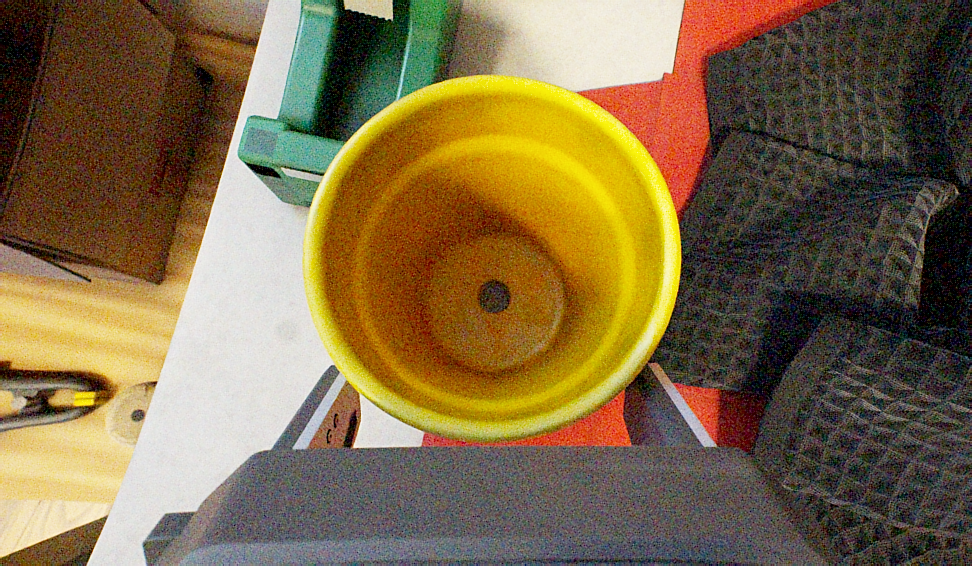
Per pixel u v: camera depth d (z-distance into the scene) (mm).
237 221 253
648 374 164
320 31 236
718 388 245
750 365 236
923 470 212
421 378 179
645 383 159
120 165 629
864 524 239
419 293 234
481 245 246
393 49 257
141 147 655
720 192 256
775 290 226
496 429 146
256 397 240
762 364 234
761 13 281
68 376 736
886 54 265
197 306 245
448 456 106
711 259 241
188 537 99
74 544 465
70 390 734
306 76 234
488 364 235
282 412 239
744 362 236
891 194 237
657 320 151
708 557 88
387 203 189
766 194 253
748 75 266
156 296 758
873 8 262
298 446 128
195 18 861
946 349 217
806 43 266
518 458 106
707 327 238
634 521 92
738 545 89
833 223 235
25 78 795
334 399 150
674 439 132
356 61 256
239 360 242
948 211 248
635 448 109
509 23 276
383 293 197
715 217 253
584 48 276
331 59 238
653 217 161
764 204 252
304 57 235
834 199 250
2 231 526
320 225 158
